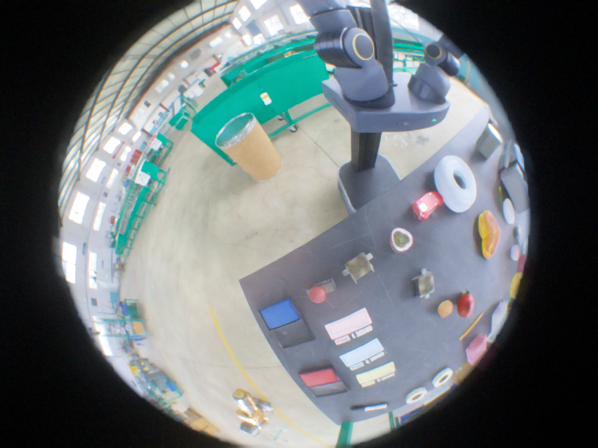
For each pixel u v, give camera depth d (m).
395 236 0.279
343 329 0.274
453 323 0.146
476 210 0.200
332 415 0.136
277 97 1.147
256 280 0.389
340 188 1.101
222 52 11.071
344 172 1.033
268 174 1.478
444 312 0.164
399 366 0.171
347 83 0.239
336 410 0.148
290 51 1.329
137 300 2.320
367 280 0.298
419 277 0.232
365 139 0.686
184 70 9.883
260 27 5.484
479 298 0.117
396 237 0.277
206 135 1.144
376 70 0.174
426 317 0.202
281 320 0.319
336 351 0.258
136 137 12.365
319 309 0.313
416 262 0.263
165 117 6.947
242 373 0.974
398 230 0.284
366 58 0.147
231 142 0.970
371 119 0.294
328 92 0.370
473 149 0.220
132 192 2.298
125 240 2.683
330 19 0.077
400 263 0.279
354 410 0.121
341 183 1.019
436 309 0.196
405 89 0.256
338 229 0.357
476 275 0.154
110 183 7.157
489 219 0.141
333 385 0.209
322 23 0.095
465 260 0.192
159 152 3.033
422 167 0.312
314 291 0.235
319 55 0.188
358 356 0.231
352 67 0.193
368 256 0.299
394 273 0.278
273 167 1.443
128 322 1.359
